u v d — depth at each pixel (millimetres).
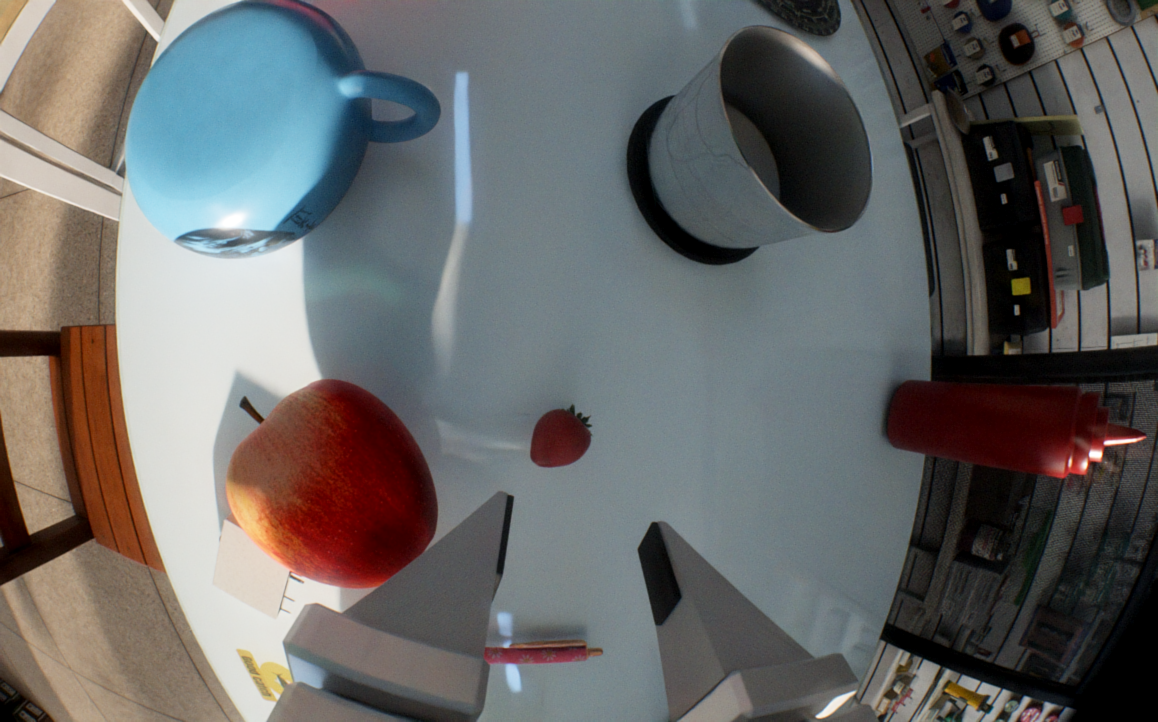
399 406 177
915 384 223
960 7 707
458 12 203
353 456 108
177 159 104
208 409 156
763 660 52
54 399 328
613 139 212
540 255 197
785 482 214
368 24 192
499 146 199
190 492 146
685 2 237
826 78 154
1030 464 108
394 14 196
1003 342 673
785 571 209
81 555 556
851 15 290
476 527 89
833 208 161
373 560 101
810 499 217
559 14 215
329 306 175
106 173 613
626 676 179
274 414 109
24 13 114
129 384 145
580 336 197
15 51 124
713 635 61
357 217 182
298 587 152
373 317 179
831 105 161
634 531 192
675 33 231
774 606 205
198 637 128
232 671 128
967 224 706
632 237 208
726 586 79
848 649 218
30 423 576
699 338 210
